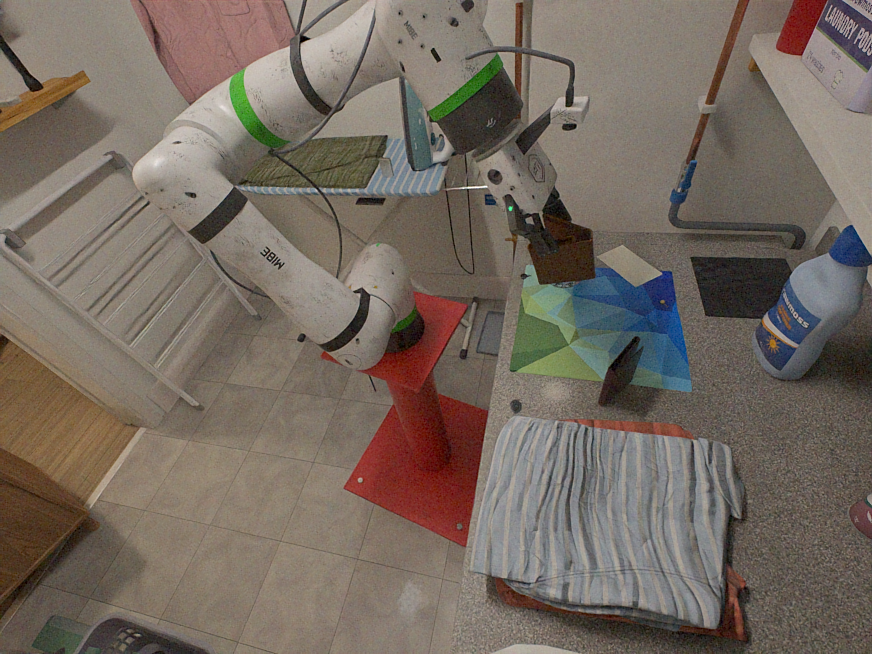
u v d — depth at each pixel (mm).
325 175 1520
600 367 822
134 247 1821
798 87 604
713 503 618
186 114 688
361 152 1576
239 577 1523
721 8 724
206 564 1567
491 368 1950
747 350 806
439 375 1963
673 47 776
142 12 1444
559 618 581
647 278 953
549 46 816
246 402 2012
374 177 1484
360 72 643
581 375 816
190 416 2004
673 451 650
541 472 613
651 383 786
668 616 521
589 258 647
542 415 775
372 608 1406
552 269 681
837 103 564
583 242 612
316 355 2141
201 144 669
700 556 578
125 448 1934
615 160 946
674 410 748
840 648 528
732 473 642
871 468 650
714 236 1012
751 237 994
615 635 562
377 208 1984
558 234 674
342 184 1469
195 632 1433
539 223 592
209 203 662
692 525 604
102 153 1665
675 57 786
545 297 959
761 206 951
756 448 690
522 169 556
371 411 1888
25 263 1406
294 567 1519
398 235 2076
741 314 859
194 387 2114
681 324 863
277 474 1756
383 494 1630
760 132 846
